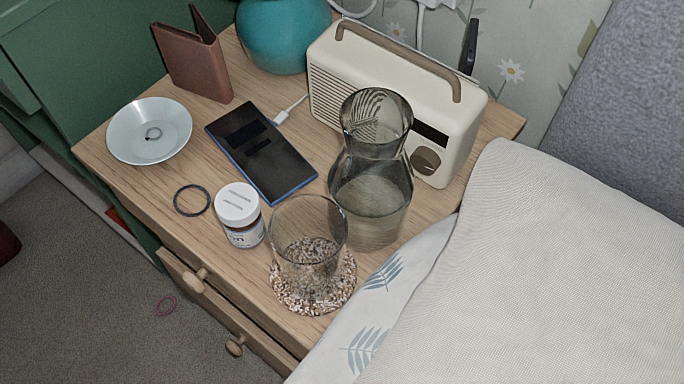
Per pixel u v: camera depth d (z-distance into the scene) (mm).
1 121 1146
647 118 537
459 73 577
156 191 660
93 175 802
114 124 685
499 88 761
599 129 585
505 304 425
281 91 739
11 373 1098
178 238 628
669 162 556
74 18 633
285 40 691
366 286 521
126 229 1136
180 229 634
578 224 459
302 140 698
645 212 485
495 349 407
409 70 590
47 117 929
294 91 739
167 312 1157
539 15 639
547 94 712
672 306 414
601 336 400
